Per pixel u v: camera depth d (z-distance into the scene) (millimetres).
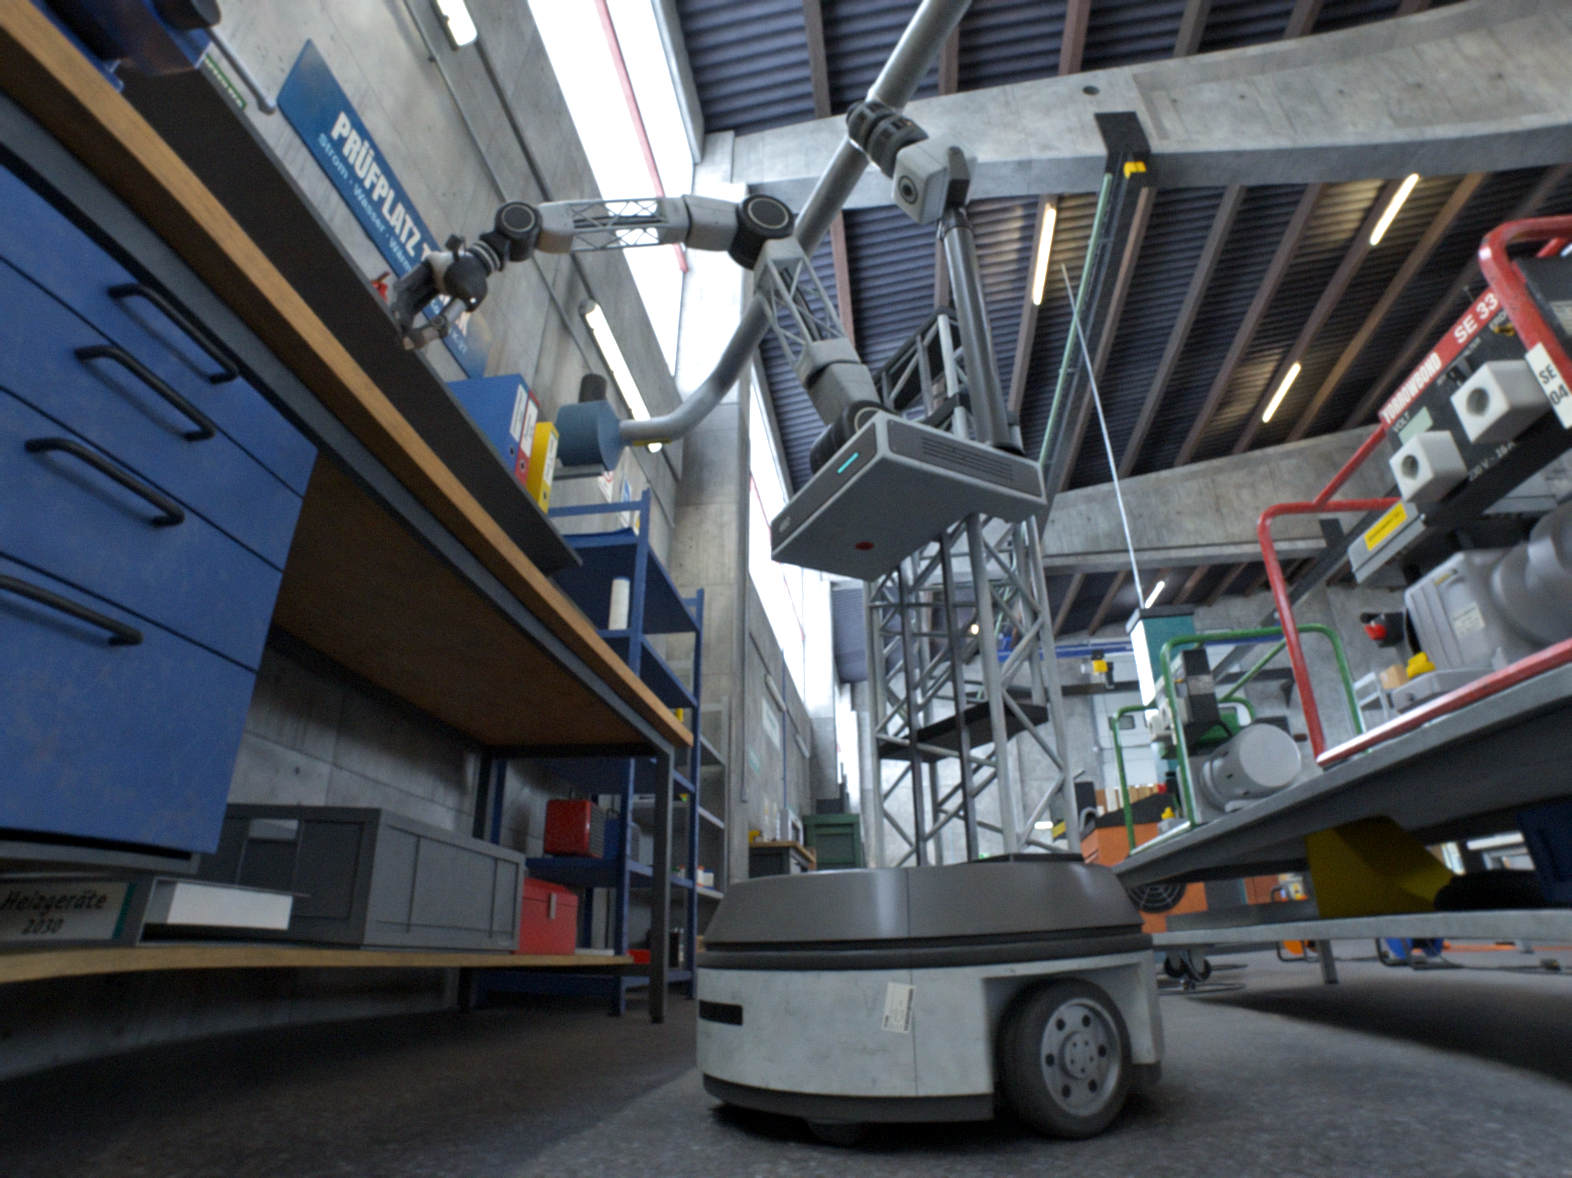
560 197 3640
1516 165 6847
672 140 6689
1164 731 2260
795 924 884
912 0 6782
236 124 1254
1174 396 13433
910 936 824
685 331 6418
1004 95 7393
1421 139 6614
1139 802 3136
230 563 802
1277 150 6765
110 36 626
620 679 1975
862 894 877
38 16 577
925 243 9536
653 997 2200
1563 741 743
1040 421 13354
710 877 4395
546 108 3475
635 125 5399
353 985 1878
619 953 2456
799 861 5744
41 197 629
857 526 1274
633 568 3307
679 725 2462
